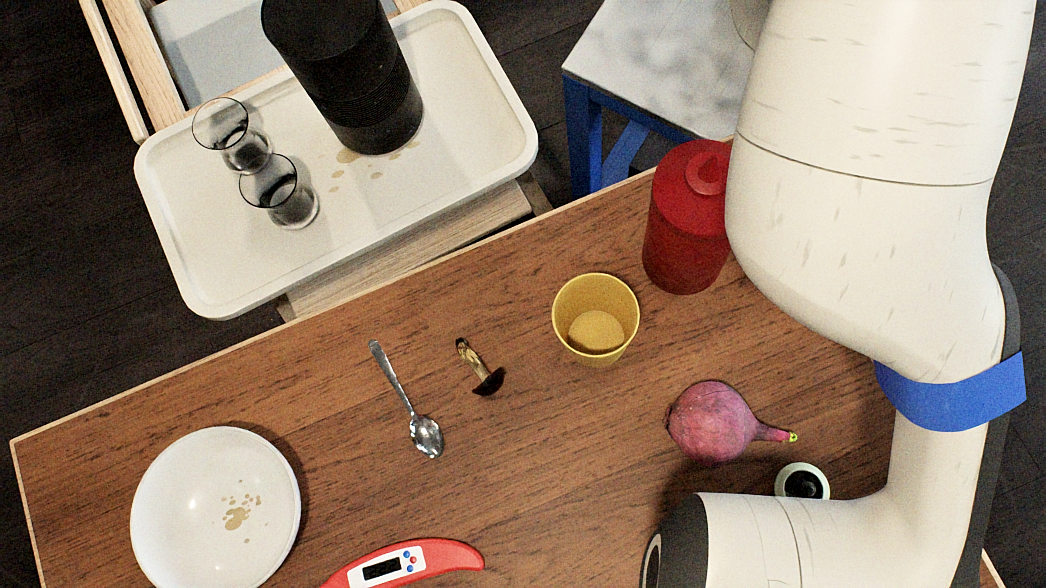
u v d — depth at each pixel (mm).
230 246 871
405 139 873
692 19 965
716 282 806
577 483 764
